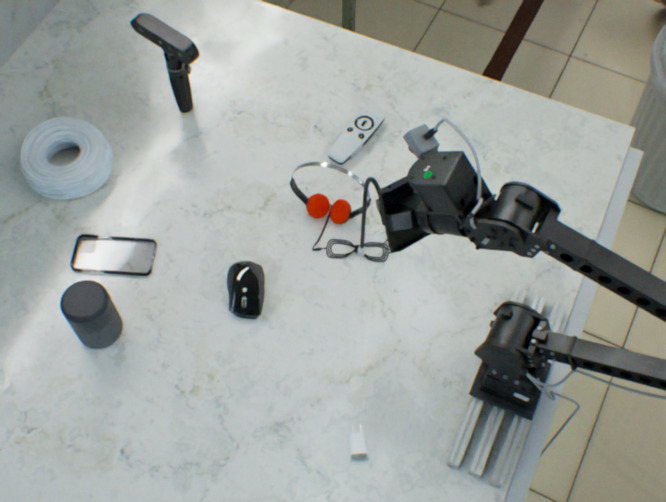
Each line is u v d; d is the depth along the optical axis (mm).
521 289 1506
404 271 1540
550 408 1415
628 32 2979
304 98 1742
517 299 1495
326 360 1452
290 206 1609
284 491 1339
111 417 1398
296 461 1364
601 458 2215
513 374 1292
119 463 1360
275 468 1358
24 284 1521
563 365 1454
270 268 1541
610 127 1711
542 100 1745
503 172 1653
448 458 1368
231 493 1337
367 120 1683
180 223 1588
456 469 1359
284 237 1575
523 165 1662
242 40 1822
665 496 2167
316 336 1474
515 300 1490
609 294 2458
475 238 1043
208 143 1682
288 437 1383
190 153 1670
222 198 1617
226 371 1440
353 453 1342
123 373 1437
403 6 3034
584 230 1588
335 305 1505
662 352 2368
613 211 1613
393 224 1104
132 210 1602
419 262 1550
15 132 1692
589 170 1657
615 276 1006
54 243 1564
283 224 1589
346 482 1347
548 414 1410
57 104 1729
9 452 1367
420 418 1401
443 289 1522
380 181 1640
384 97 1745
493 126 1710
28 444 1374
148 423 1393
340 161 1640
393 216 1099
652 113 2337
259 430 1389
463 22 2997
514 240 1005
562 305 1486
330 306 1504
